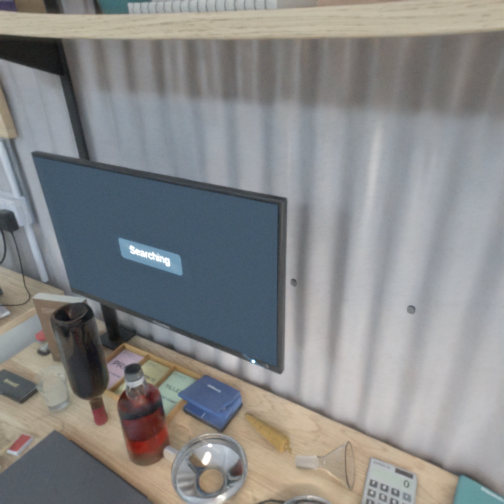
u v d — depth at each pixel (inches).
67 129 38.82
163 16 17.62
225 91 28.58
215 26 16.62
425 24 13.12
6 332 44.61
